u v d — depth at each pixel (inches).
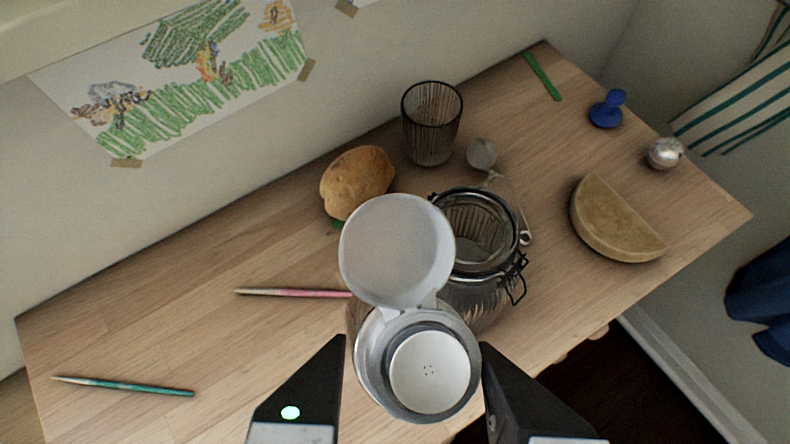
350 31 20.73
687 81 33.44
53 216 19.48
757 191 33.11
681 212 23.94
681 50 32.65
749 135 29.62
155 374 21.12
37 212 18.89
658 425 50.07
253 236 24.21
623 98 25.05
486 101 27.87
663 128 37.24
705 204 24.10
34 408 25.18
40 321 22.49
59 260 21.59
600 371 52.86
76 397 20.77
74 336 22.08
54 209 19.24
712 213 23.85
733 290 34.82
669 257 22.82
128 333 22.05
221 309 22.43
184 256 23.82
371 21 20.96
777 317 33.07
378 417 19.93
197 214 24.55
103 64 15.72
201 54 17.46
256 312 22.30
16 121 15.63
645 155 25.65
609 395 51.65
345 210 22.48
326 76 22.04
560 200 24.53
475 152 24.17
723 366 45.24
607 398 51.51
